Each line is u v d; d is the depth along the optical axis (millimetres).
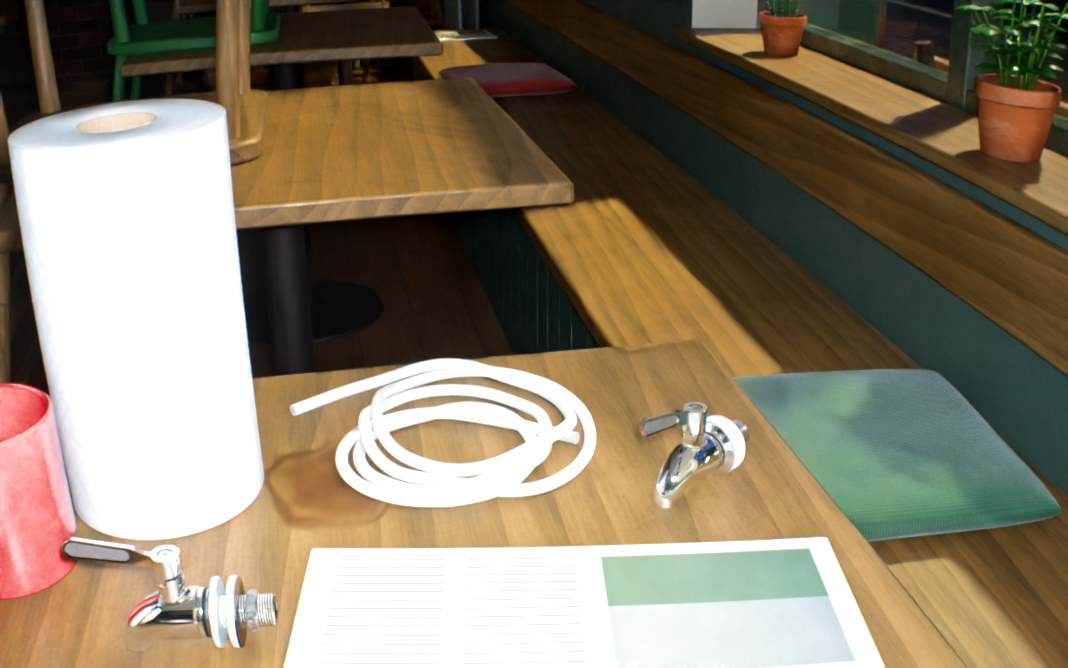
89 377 564
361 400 774
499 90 3130
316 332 2697
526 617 541
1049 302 1166
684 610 545
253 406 647
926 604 1008
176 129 547
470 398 777
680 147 2463
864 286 1664
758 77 1989
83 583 565
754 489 665
